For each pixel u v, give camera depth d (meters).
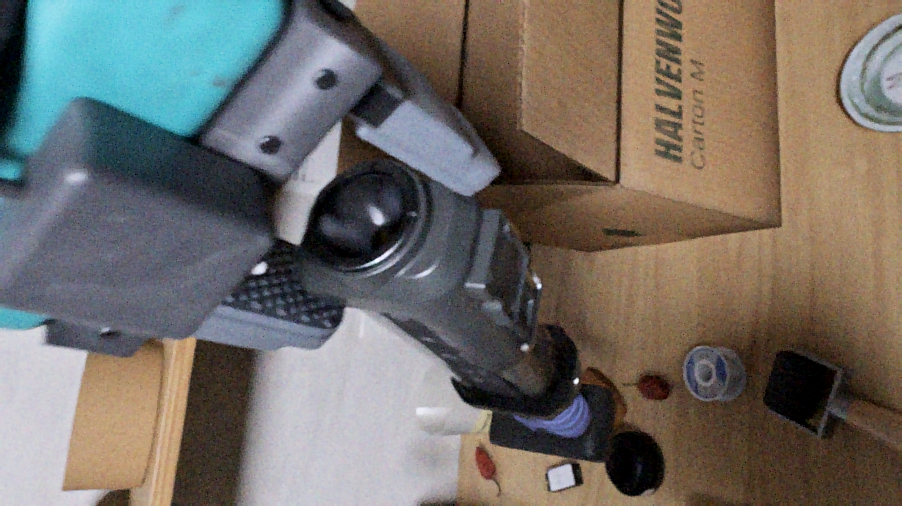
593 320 0.747
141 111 0.105
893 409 0.455
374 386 0.911
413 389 0.942
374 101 0.130
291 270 0.192
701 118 0.514
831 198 0.519
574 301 0.783
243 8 0.100
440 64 0.701
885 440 0.432
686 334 0.626
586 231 0.635
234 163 0.118
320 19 0.110
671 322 0.645
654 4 0.502
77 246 0.094
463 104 0.702
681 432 0.612
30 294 0.096
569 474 0.720
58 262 0.094
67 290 0.099
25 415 0.696
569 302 0.791
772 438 0.531
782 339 0.537
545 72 0.384
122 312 0.106
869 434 0.444
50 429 0.706
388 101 0.131
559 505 0.747
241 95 0.112
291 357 0.855
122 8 0.093
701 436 0.592
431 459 0.942
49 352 0.715
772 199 0.550
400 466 0.915
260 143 0.120
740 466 0.552
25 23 0.091
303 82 0.114
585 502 0.711
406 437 0.926
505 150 0.724
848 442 0.478
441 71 0.700
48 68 0.094
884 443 0.435
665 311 0.654
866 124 0.482
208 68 0.104
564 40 0.407
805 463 0.504
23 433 0.693
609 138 0.449
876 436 0.438
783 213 0.555
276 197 0.870
